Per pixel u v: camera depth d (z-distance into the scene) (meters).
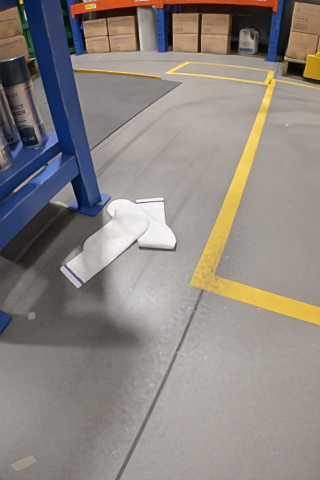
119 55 2.515
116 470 0.306
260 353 0.418
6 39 1.442
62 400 0.378
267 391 0.373
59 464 0.309
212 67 1.869
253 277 0.527
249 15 2.328
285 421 0.337
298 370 0.390
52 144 0.557
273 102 1.261
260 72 1.774
